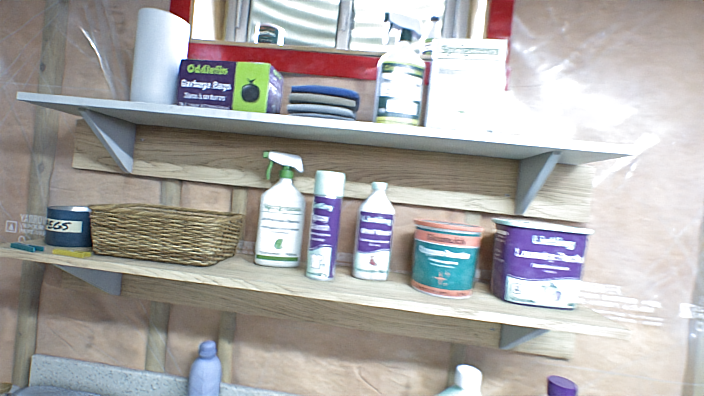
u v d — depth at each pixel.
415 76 0.769
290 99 0.736
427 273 0.708
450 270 0.690
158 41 0.790
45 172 0.993
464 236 0.688
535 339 0.848
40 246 0.728
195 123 0.824
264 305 0.907
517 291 0.701
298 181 0.896
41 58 0.979
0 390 0.931
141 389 0.935
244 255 0.901
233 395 0.913
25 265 0.989
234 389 0.913
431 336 0.870
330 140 0.867
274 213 0.798
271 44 0.917
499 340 0.856
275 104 0.816
